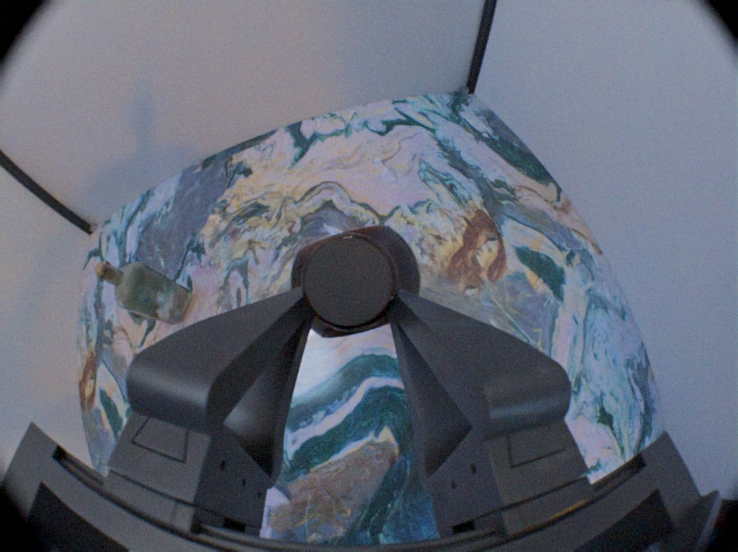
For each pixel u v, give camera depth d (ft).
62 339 0.917
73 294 1.128
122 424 0.888
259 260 1.253
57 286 0.967
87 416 0.863
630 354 0.994
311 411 0.987
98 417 0.877
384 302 0.221
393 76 1.564
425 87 1.726
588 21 0.591
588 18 0.577
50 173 0.783
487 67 1.502
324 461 0.903
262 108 1.453
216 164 1.555
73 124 0.700
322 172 1.462
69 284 1.100
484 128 1.626
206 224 1.356
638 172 0.810
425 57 1.460
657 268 0.850
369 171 1.454
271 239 1.297
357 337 1.105
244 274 1.226
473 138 1.575
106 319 1.129
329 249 0.218
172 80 0.954
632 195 0.899
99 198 1.271
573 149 1.181
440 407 0.226
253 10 0.820
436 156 1.499
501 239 1.272
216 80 1.115
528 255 1.235
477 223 1.309
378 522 0.788
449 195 1.379
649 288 0.927
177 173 1.562
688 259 0.641
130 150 1.161
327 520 0.790
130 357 1.047
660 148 0.627
